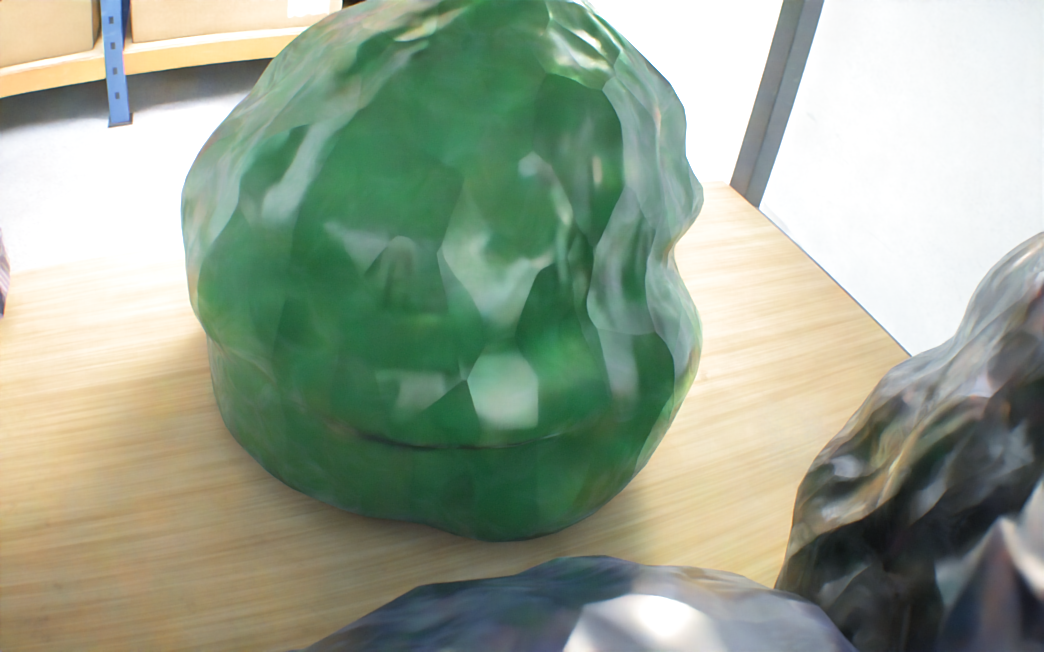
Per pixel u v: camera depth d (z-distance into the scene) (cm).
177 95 151.6
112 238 109.2
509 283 42.2
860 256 96.3
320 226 39.8
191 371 63.6
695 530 58.2
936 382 43.0
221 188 44.0
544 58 43.8
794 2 86.9
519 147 42.8
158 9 131.1
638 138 46.8
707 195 102.3
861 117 91.4
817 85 97.5
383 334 41.9
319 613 48.1
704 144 123.4
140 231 111.6
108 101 146.8
